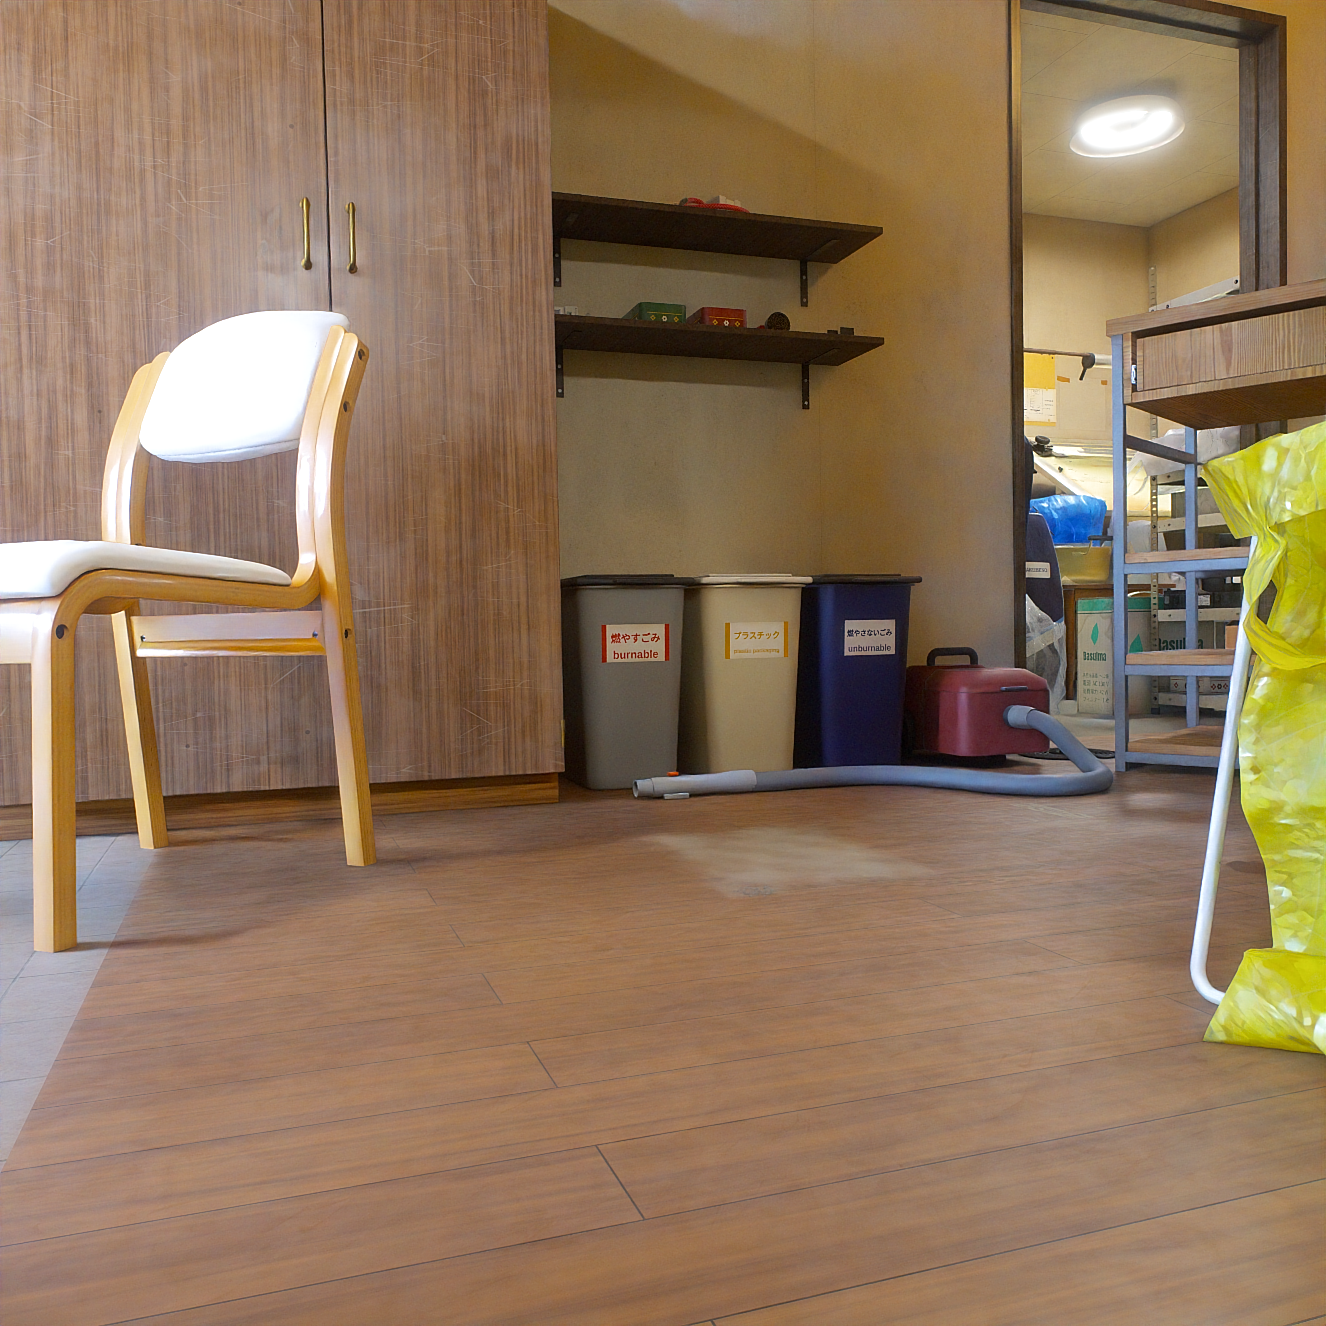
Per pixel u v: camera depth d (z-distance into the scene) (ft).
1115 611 8.314
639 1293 1.898
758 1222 2.117
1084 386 20.364
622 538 9.108
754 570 9.485
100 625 6.305
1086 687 13.609
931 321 9.972
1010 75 10.143
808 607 8.504
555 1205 2.194
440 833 6.297
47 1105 2.714
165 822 6.060
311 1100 2.713
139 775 5.960
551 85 8.835
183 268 6.398
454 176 6.870
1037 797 7.166
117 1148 2.477
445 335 6.876
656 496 9.192
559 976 3.648
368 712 6.783
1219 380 7.790
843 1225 2.101
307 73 6.586
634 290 9.091
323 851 5.839
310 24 6.584
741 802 7.199
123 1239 2.101
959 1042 3.006
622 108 9.023
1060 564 15.966
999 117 10.146
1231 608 12.170
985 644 10.231
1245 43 11.359
